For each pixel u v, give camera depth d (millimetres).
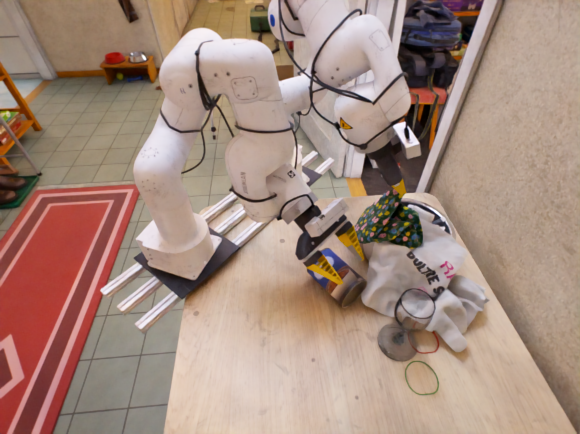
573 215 548
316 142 2378
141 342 1404
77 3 2927
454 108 844
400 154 2379
